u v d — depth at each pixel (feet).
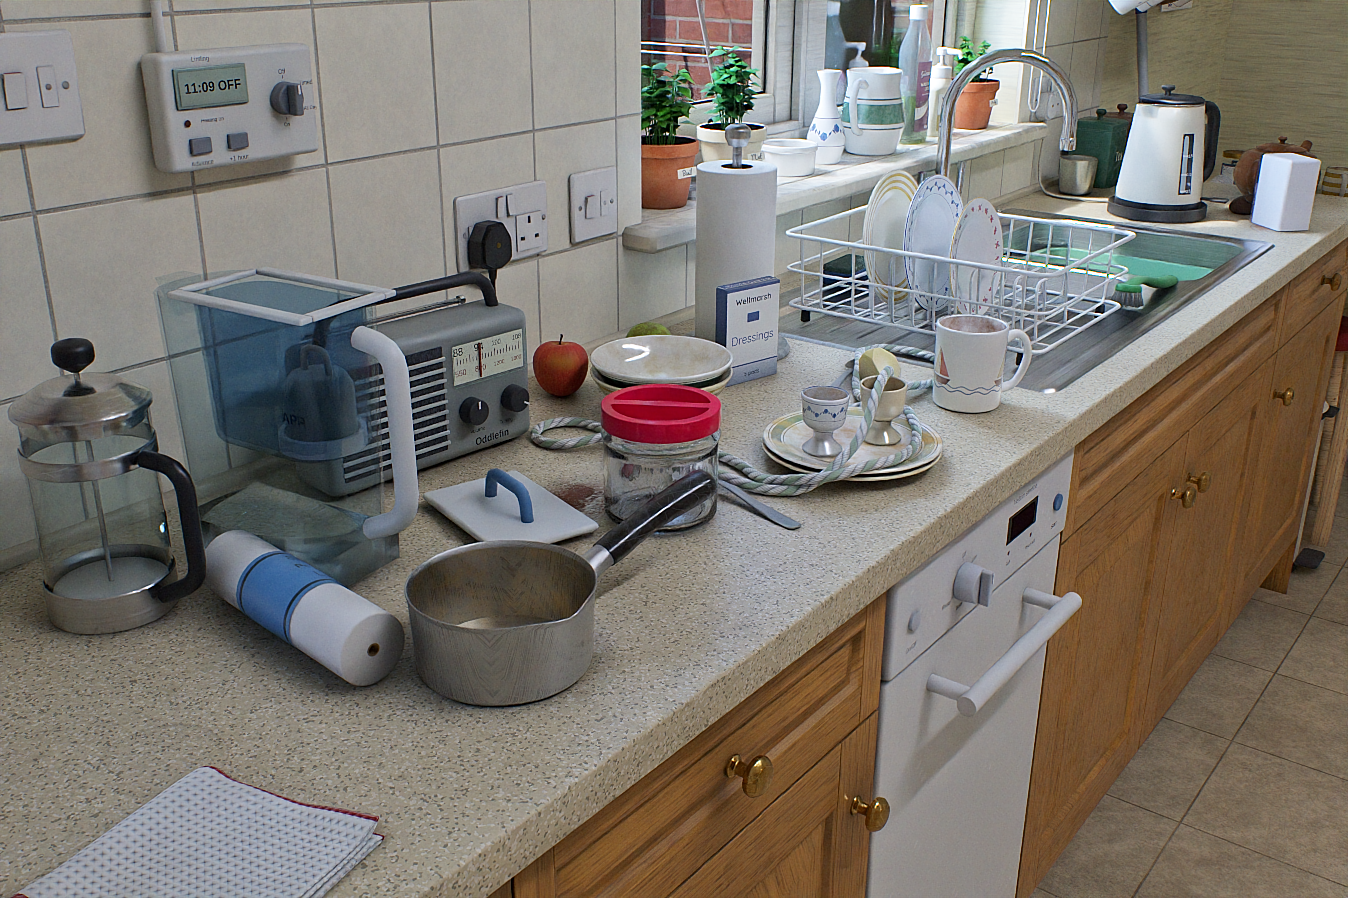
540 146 5.040
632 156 5.495
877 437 4.444
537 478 4.278
